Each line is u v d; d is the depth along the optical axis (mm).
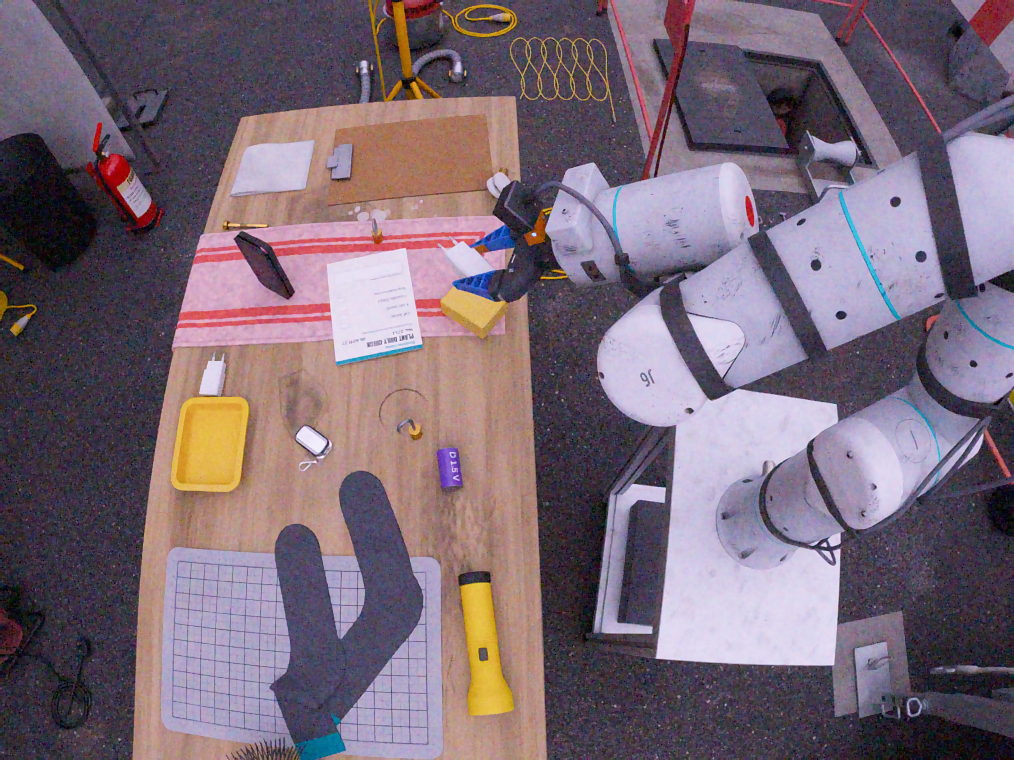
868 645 1545
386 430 927
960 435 507
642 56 2639
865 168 2371
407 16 2437
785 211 2236
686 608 854
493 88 2513
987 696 1453
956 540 1673
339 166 1142
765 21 2856
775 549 801
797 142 3064
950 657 1510
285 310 1011
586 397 1900
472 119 1208
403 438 921
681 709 1503
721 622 843
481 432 926
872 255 337
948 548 1663
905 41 2897
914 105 2616
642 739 1470
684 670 1551
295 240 1074
